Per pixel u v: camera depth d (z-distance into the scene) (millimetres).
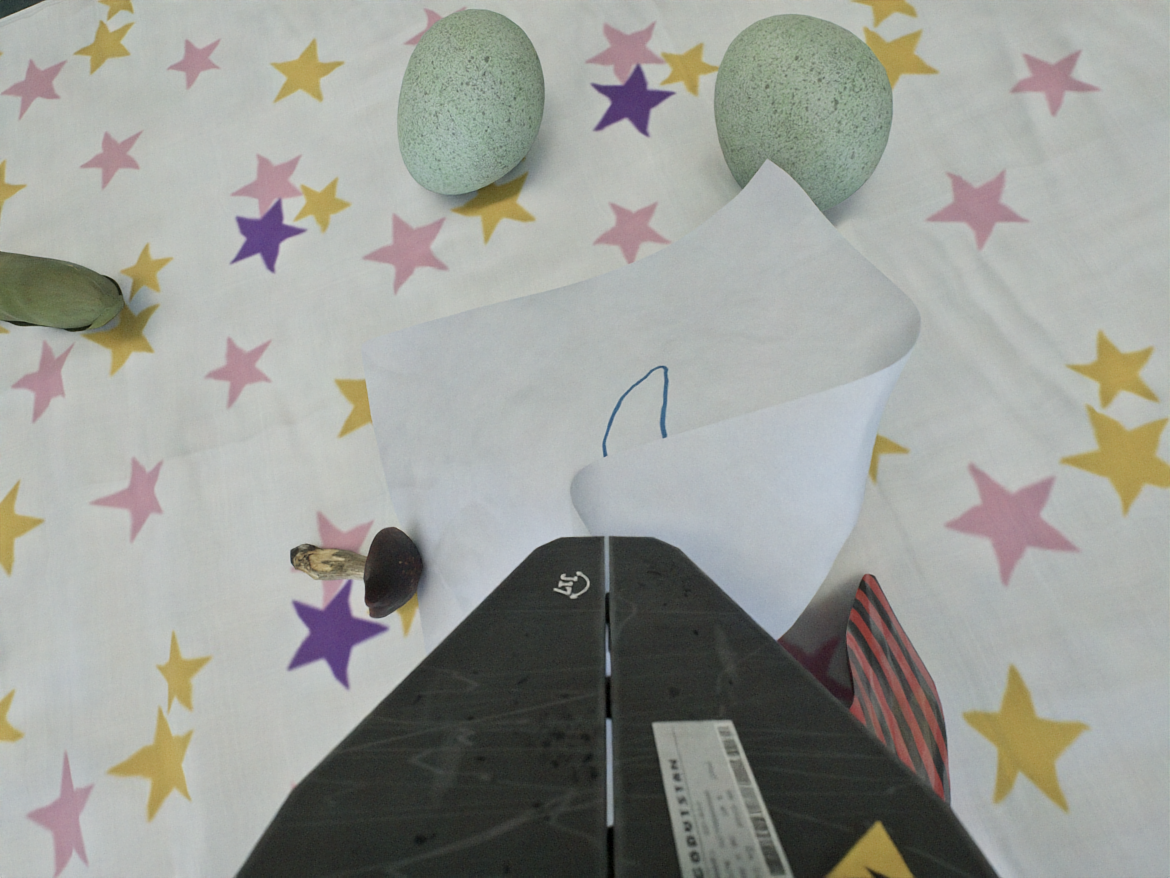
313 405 221
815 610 179
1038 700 165
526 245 225
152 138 267
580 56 243
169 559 207
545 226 226
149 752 197
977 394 187
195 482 217
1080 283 191
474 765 51
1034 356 188
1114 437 178
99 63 285
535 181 231
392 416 212
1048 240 196
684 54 236
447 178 205
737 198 187
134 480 225
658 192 222
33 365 246
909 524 180
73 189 265
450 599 177
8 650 215
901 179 209
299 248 240
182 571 205
